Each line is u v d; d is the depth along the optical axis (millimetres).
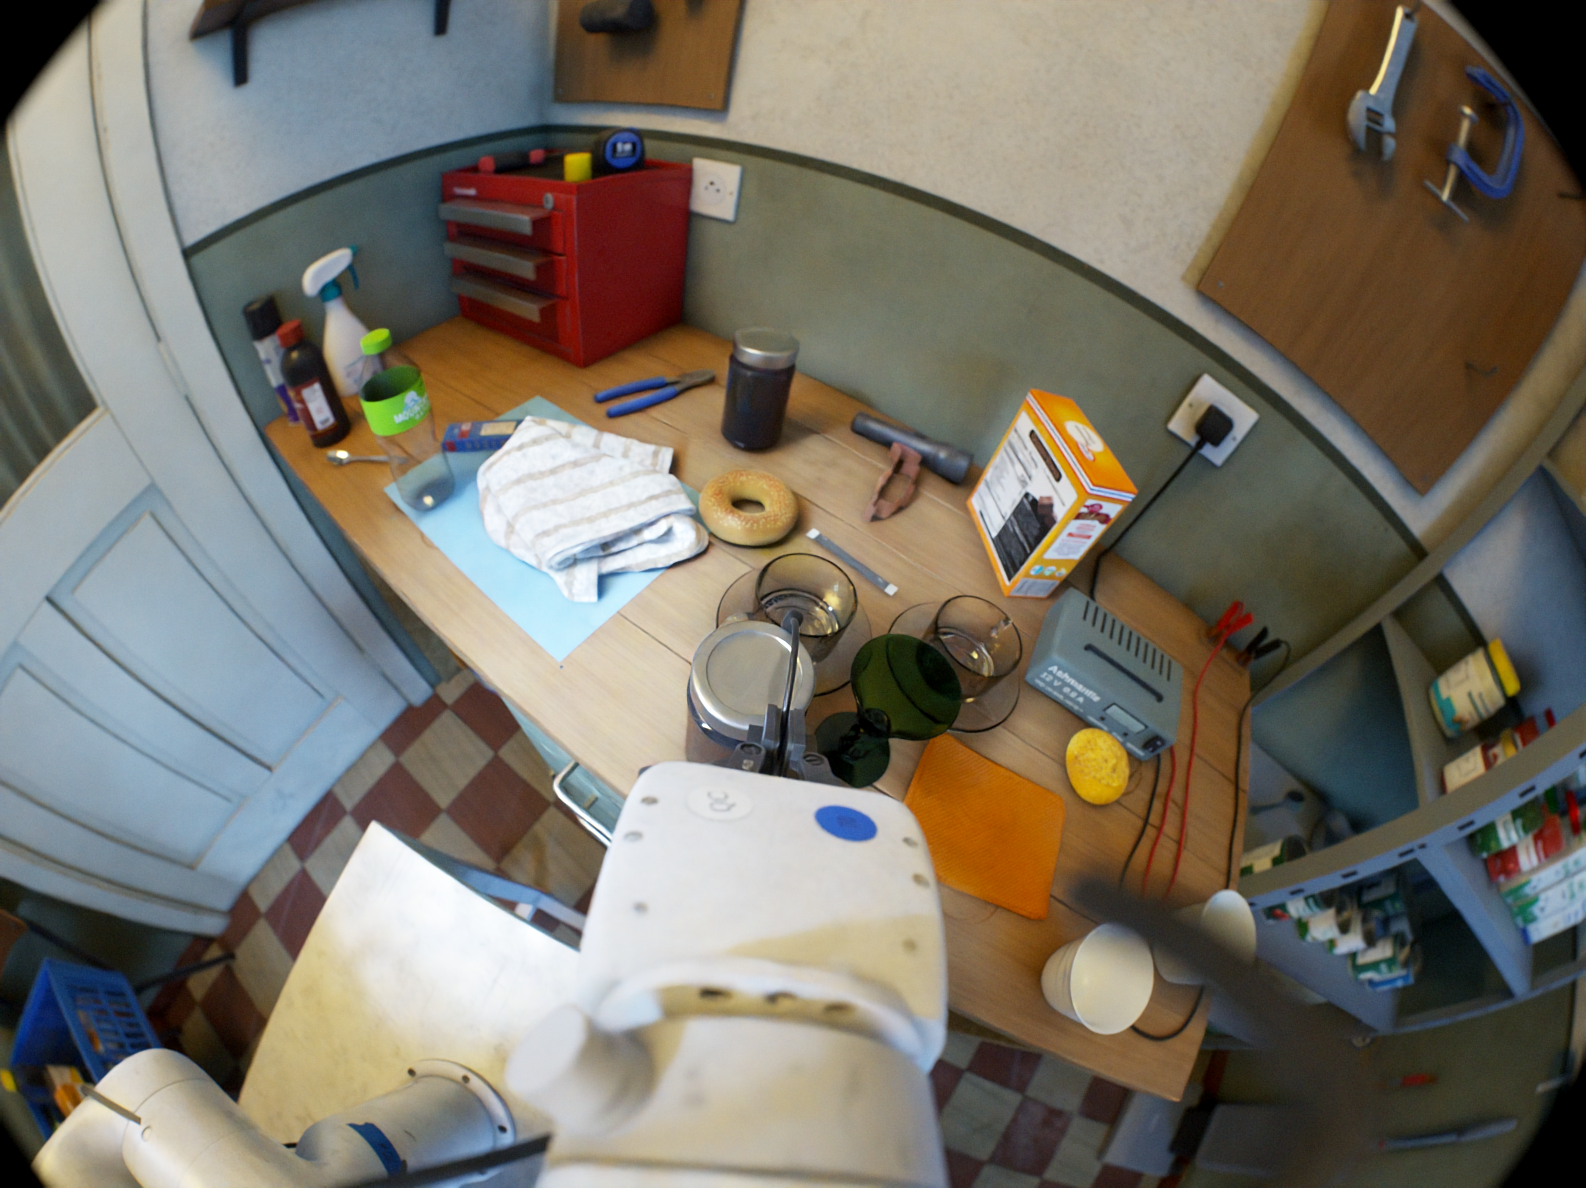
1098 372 509
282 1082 236
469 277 629
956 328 576
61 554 274
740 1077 62
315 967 319
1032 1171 770
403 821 1053
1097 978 323
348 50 255
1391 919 466
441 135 477
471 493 516
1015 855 393
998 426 637
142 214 178
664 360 716
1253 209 270
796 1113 57
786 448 635
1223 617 555
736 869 127
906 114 407
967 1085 916
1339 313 271
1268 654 573
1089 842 412
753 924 109
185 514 472
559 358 683
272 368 459
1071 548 490
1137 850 412
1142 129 290
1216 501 510
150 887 525
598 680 427
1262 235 281
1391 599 379
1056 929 364
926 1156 56
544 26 437
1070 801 433
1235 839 430
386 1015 318
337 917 353
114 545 367
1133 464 556
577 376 663
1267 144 217
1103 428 551
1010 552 547
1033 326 519
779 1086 61
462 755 1178
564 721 402
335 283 467
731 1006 85
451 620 431
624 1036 74
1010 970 342
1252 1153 471
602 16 364
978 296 531
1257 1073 730
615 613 466
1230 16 134
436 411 587
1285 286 298
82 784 362
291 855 918
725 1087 60
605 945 100
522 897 832
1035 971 343
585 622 454
